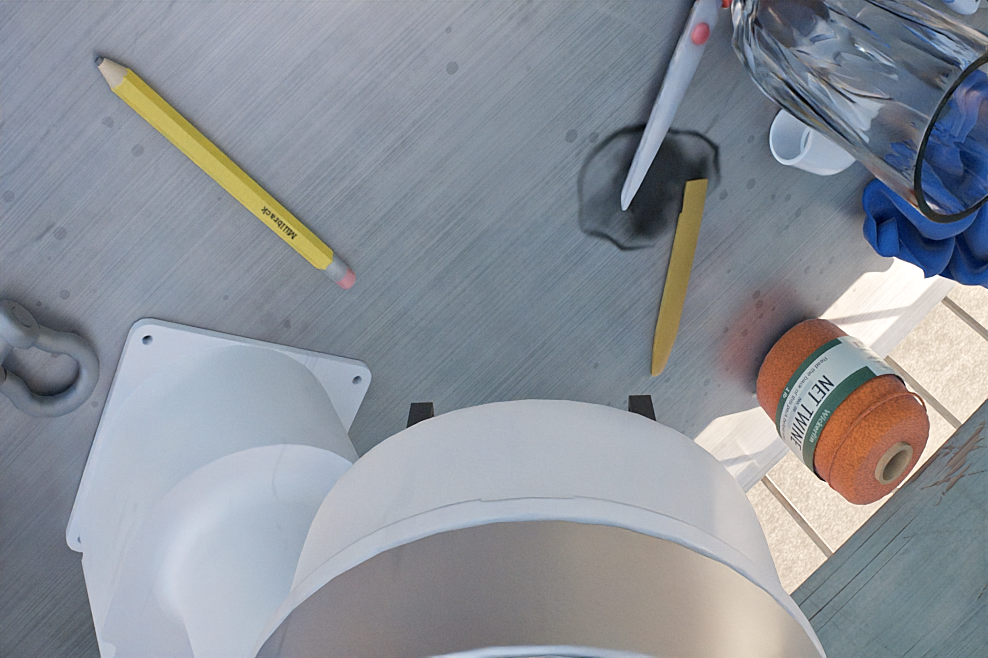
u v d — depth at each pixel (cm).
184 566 42.6
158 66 40.0
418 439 15.3
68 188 40.7
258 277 47.4
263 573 40.3
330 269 47.9
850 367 63.7
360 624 9.7
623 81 51.6
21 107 38.0
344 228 48.3
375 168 47.4
